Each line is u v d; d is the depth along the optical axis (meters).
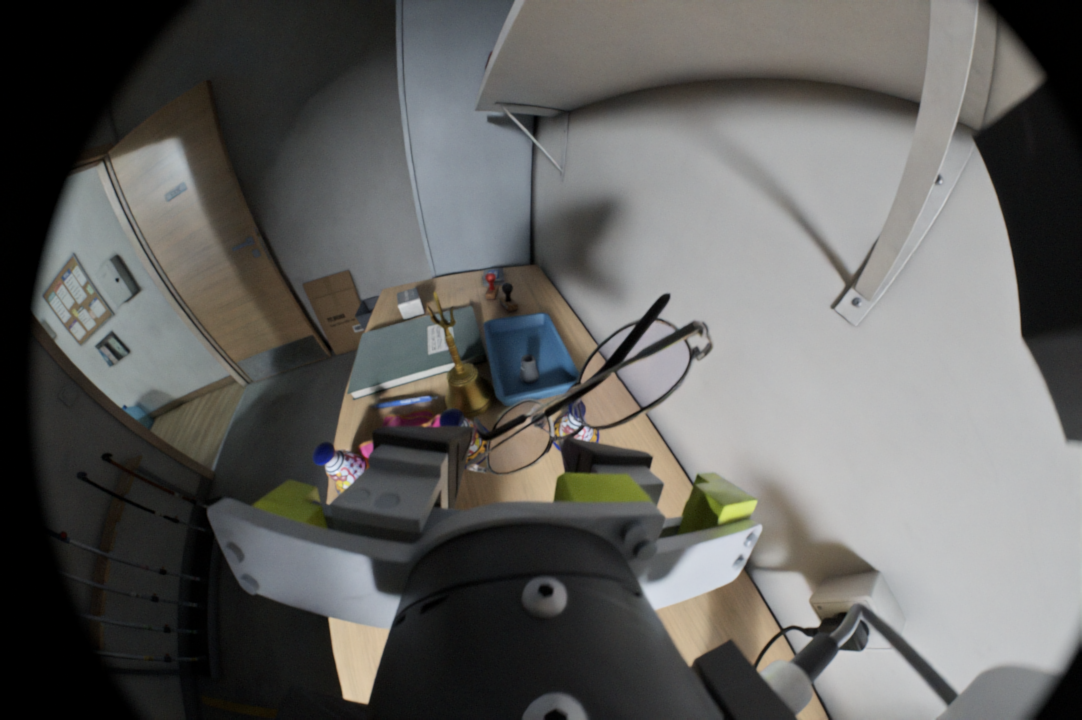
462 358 0.452
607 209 0.402
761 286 0.206
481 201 0.683
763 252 0.192
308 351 1.349
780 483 0.230
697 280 0.280
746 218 0.194
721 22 0.057
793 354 0.194
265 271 0.818
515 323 0.552
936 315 0.076
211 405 0.902
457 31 0.250
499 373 0.460
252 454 0.853
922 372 0.092
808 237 0.148
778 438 0.227
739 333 0.247
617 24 0.085
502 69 0.177
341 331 1.456
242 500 0.669
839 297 0.141
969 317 0.055
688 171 0.229
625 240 0.386
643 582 0.053
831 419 0.169
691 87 0.165
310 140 0.582
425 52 0.265
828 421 0.172
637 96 0.233
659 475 0.370
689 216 0.256
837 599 0.131
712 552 0.060
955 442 0.071
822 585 0.165
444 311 0.588
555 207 0.611
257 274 0.790
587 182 0.430
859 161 0.085
